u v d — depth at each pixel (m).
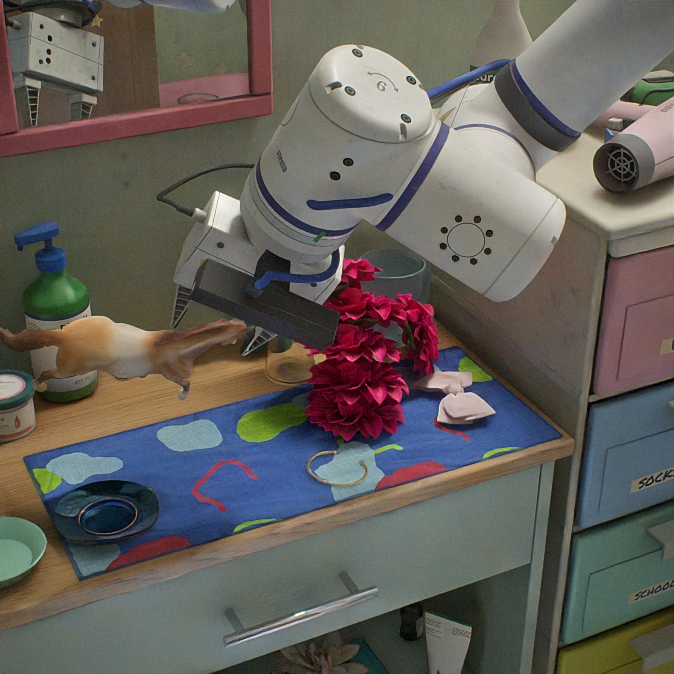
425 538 1.322
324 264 1.093
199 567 1.177
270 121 1.464
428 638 1.541
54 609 1.121
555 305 1.353
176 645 1.229
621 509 1.449
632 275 1.280
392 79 0.963
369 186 0.958
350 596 1.252
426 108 0.962
